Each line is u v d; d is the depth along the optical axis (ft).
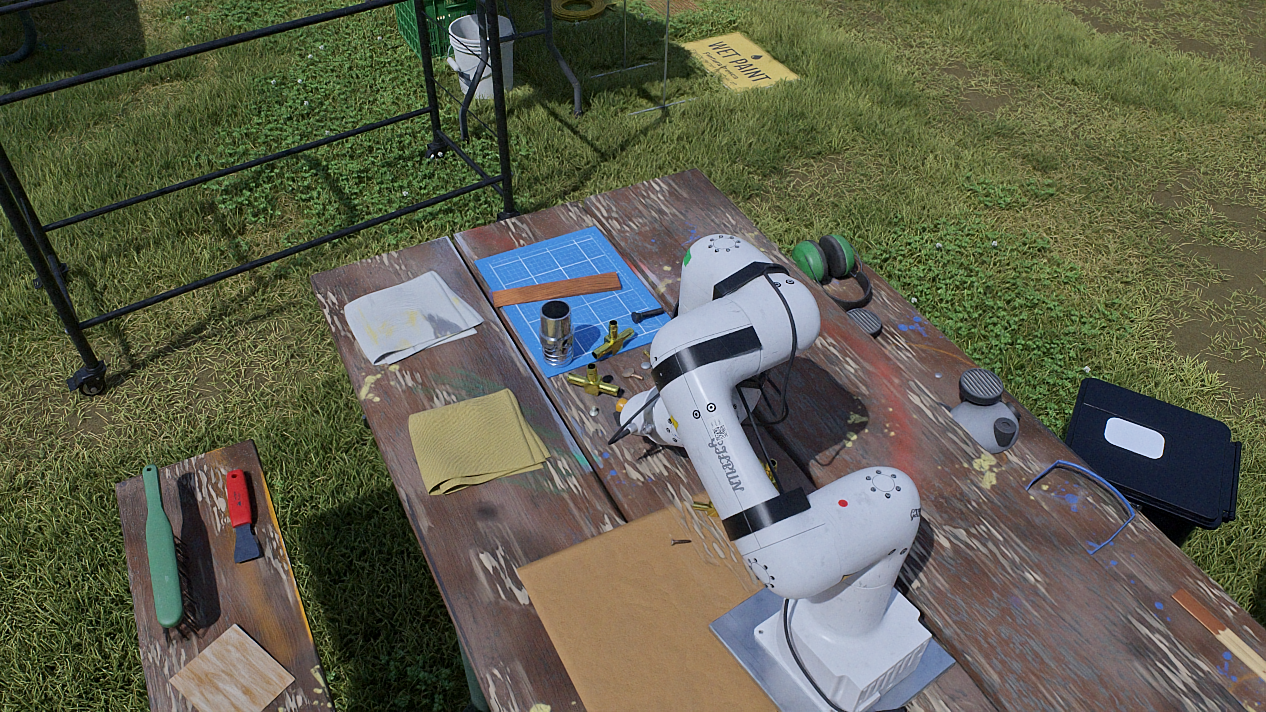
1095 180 10.250
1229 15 13.702
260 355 7.988
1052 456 5.419
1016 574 3.640
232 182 9.728
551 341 4.290
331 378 7.852
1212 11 13.789
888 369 4.467
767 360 2.819
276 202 9.525
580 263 5.005
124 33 12.587
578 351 4.509
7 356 7.884
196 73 11.646
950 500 3.901
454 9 11.676
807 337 2.867
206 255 8.845
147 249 8.994
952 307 8.647
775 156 10.428
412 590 6.233
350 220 9.339
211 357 8.010
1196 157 10.702
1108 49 12.377
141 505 5.051
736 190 9.931
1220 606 4.824
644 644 3.400
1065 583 3.757
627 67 11.981
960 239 9.235
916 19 13.266
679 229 5.258
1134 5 13.857
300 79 11.234
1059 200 9.959
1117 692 3.284
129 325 8.205
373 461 7.129
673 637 3.423
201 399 7.649
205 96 11.067
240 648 4.431
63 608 6.134
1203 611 4.663
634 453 4.061
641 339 4.578
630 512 3.834
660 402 3.657
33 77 11.280
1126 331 8.458
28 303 8.337
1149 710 3.235
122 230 9.296
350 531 6.617
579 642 3.402
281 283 8.700
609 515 3.965
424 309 4.698
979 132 10.865
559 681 3.291
